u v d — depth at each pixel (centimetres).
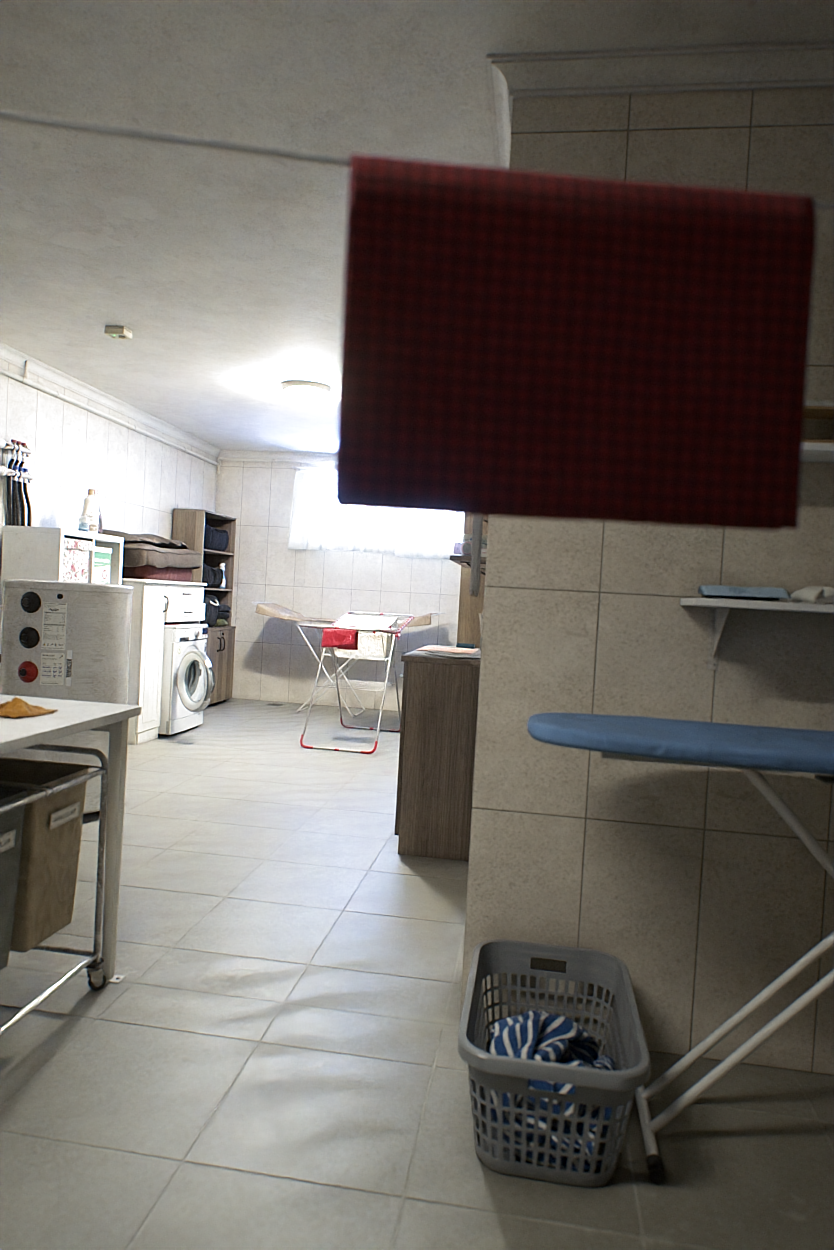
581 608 215.4
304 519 821.9
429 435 75.3
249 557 843.1
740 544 209.1
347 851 366.9
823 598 197.2
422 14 196.2
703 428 77.6
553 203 75.9
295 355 487.2
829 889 207.5
